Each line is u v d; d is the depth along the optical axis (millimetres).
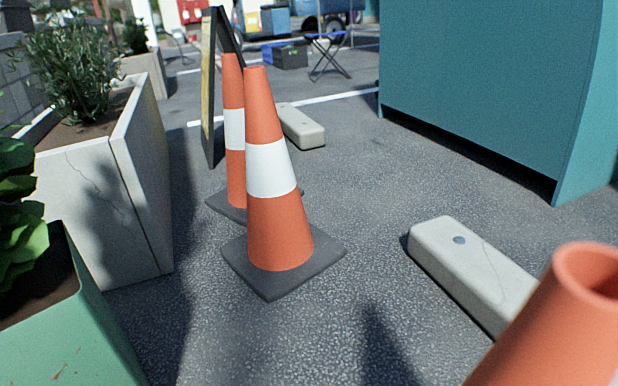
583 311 122
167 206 1118
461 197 1108
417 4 1351
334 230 1012
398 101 1676
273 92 2688
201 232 1064
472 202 1077
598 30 730
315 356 656
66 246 502
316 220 1066
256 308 776
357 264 875
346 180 1283
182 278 885
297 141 1561
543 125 974
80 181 708
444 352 634
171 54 6745
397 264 862
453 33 1216
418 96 1519
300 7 4864
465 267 694
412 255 849
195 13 8764
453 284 715
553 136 951
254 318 751
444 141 1530
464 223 984
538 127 992
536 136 1008
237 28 5143
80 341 397
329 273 855
